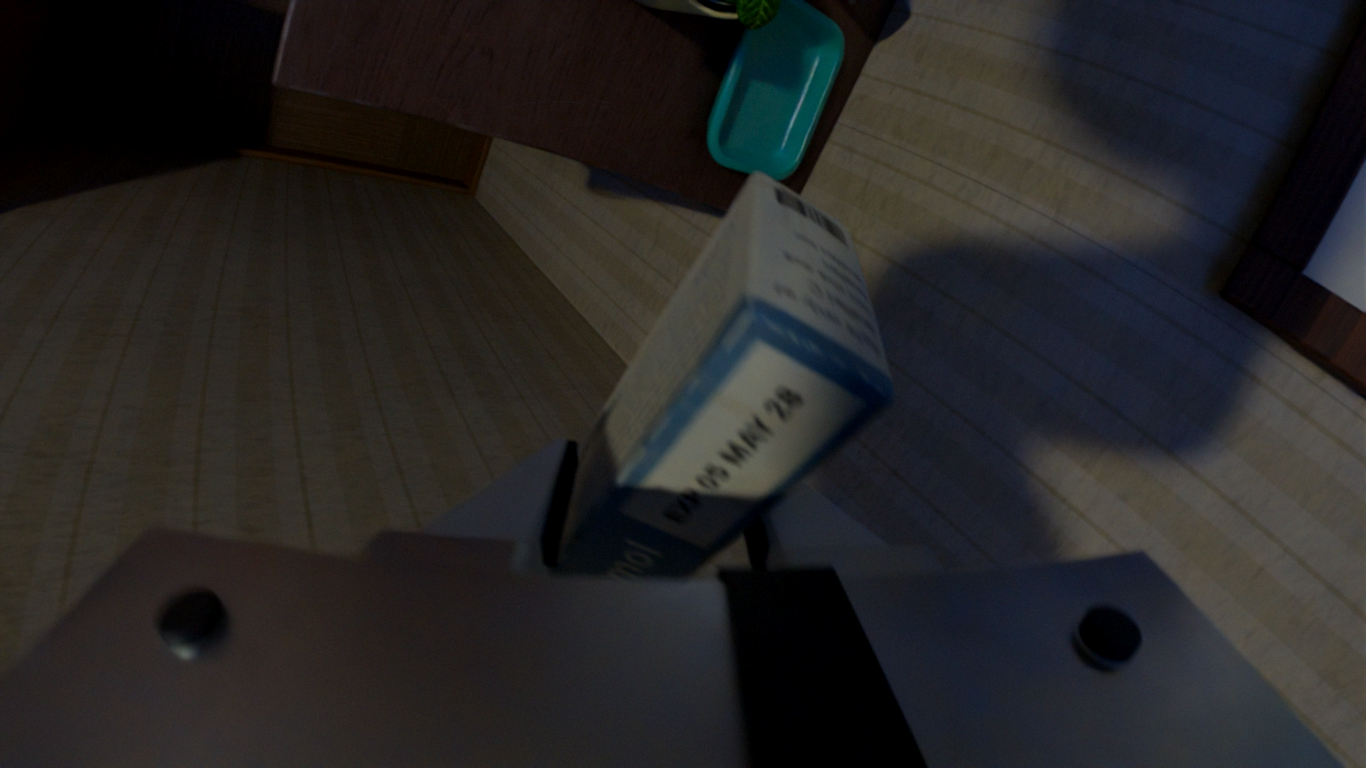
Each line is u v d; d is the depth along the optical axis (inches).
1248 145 8.32
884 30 15.31
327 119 31.27
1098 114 10.92
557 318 26.18
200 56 23.71
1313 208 6.99
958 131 13.86
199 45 23.30
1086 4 10.65
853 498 16.66
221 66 24.89
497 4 9.27
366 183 32.20
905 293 15.38
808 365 2.15
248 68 26.04
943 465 14.52
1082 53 10.98
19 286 10.60
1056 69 11.57
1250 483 8.64
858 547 2.65
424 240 27.71
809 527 2.98
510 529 2.79
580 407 20.15
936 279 14.65
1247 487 8.69
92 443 8.81
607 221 26.33
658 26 11.50
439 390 17.17
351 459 12.88
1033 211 12.48
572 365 22.70
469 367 19.14
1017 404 12.98
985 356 13.64
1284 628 7.74
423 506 12.80
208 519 9.28
